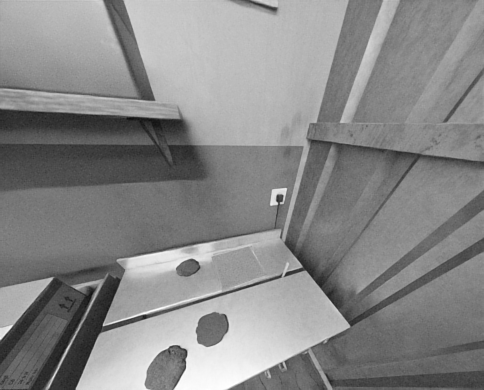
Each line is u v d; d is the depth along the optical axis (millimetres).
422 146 284
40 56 165
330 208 564
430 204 311
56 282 432
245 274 641
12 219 428
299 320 501
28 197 409
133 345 427
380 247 423
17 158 356
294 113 498
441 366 372
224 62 368
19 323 339
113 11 168
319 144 549
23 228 451
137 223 563
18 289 395
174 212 584
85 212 479
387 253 410
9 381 305
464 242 296
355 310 588
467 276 285
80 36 165
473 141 232
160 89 362
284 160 598
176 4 295
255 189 642
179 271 623
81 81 184
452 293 308
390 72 326
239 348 431
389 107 340
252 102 440
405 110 317
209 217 656
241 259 712
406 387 438
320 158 559
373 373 571
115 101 198
